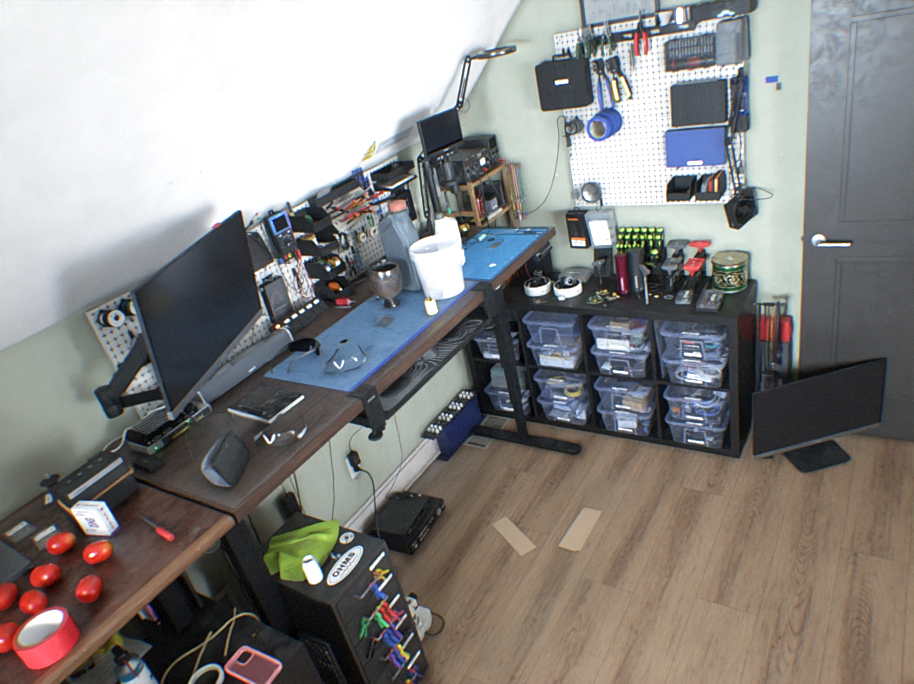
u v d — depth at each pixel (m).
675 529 2.882
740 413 3.098
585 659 2.432
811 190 2.707
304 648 1.808
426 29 2.494
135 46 1.449
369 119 2.676
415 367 2.355
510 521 3.125
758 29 2.614
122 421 2.177
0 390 1.870
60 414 2.011
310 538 2.313
